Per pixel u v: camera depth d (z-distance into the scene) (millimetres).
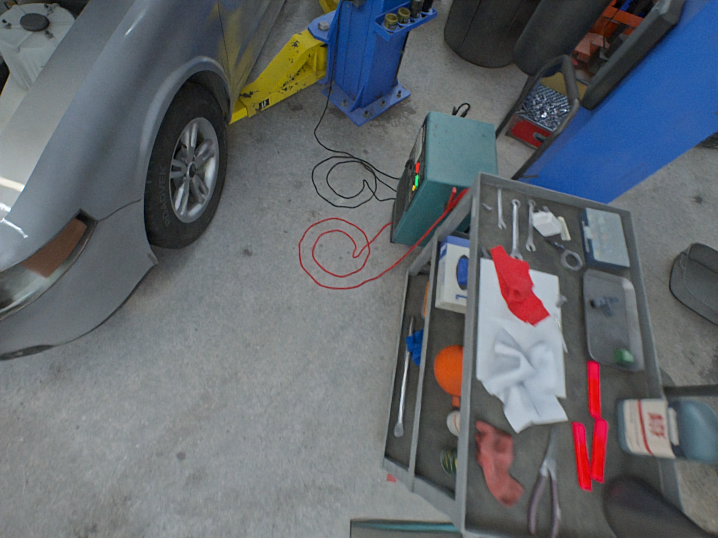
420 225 1511
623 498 670
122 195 975
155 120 1009
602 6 1016
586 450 721
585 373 802
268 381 1447
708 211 2272
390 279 1719
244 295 1573
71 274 904
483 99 2354
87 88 842
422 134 1377
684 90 981
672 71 964
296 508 1291
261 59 2170
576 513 683
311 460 1360
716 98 957
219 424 1358
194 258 1603
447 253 1155
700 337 1875
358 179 1927
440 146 1287
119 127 923
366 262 1734
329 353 1531
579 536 668
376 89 2069
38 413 1280
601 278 897
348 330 1585
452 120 1350
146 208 1147
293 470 1337
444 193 1283
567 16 1045
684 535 585
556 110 2290
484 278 859
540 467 706
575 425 740
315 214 1796
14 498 1177
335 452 1384
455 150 1291
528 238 925
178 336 1460
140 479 1252
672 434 645
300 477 1332
